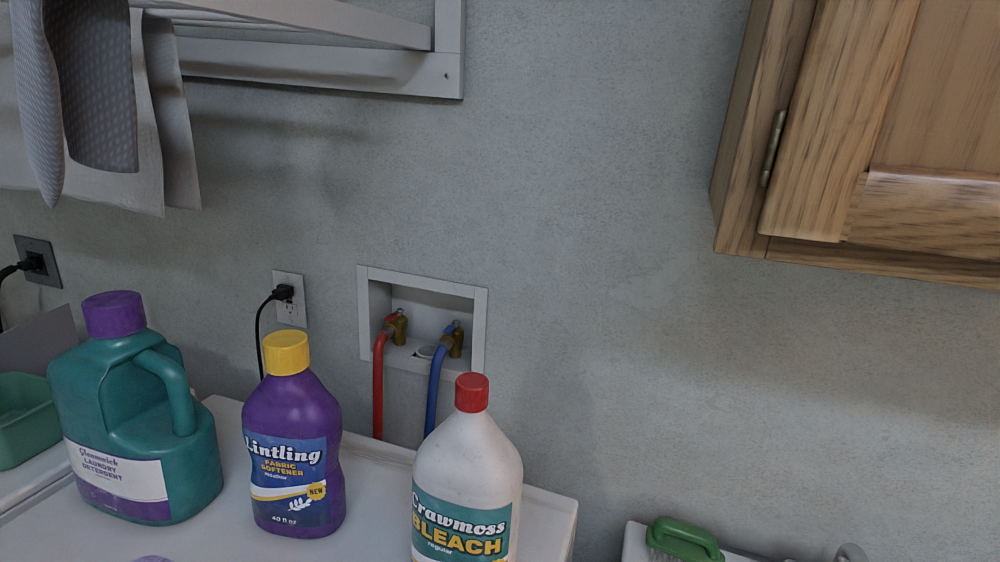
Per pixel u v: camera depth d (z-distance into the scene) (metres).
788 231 0.393
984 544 0.735
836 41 0.348
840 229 0.381
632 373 0.829
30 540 0.656
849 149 0.364
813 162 0.373
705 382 0.793
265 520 0.667
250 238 1.009
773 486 0.811
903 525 0.764
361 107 0.838
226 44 0.861
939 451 0.715
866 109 0.354
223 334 1.123
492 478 0.515
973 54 0.334
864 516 0.779
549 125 0.746
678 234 0.735
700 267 0.739
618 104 0.706
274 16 0.468
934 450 0.717
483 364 0.919
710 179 0.698
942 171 0.355
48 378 0.646
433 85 0.764
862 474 0.760
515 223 0.812
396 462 0.806
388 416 1.041
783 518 0.823
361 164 0.872
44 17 0.460
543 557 0.662
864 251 0.399
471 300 0.981
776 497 0.816
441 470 0.523
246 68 0.863
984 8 0.325
